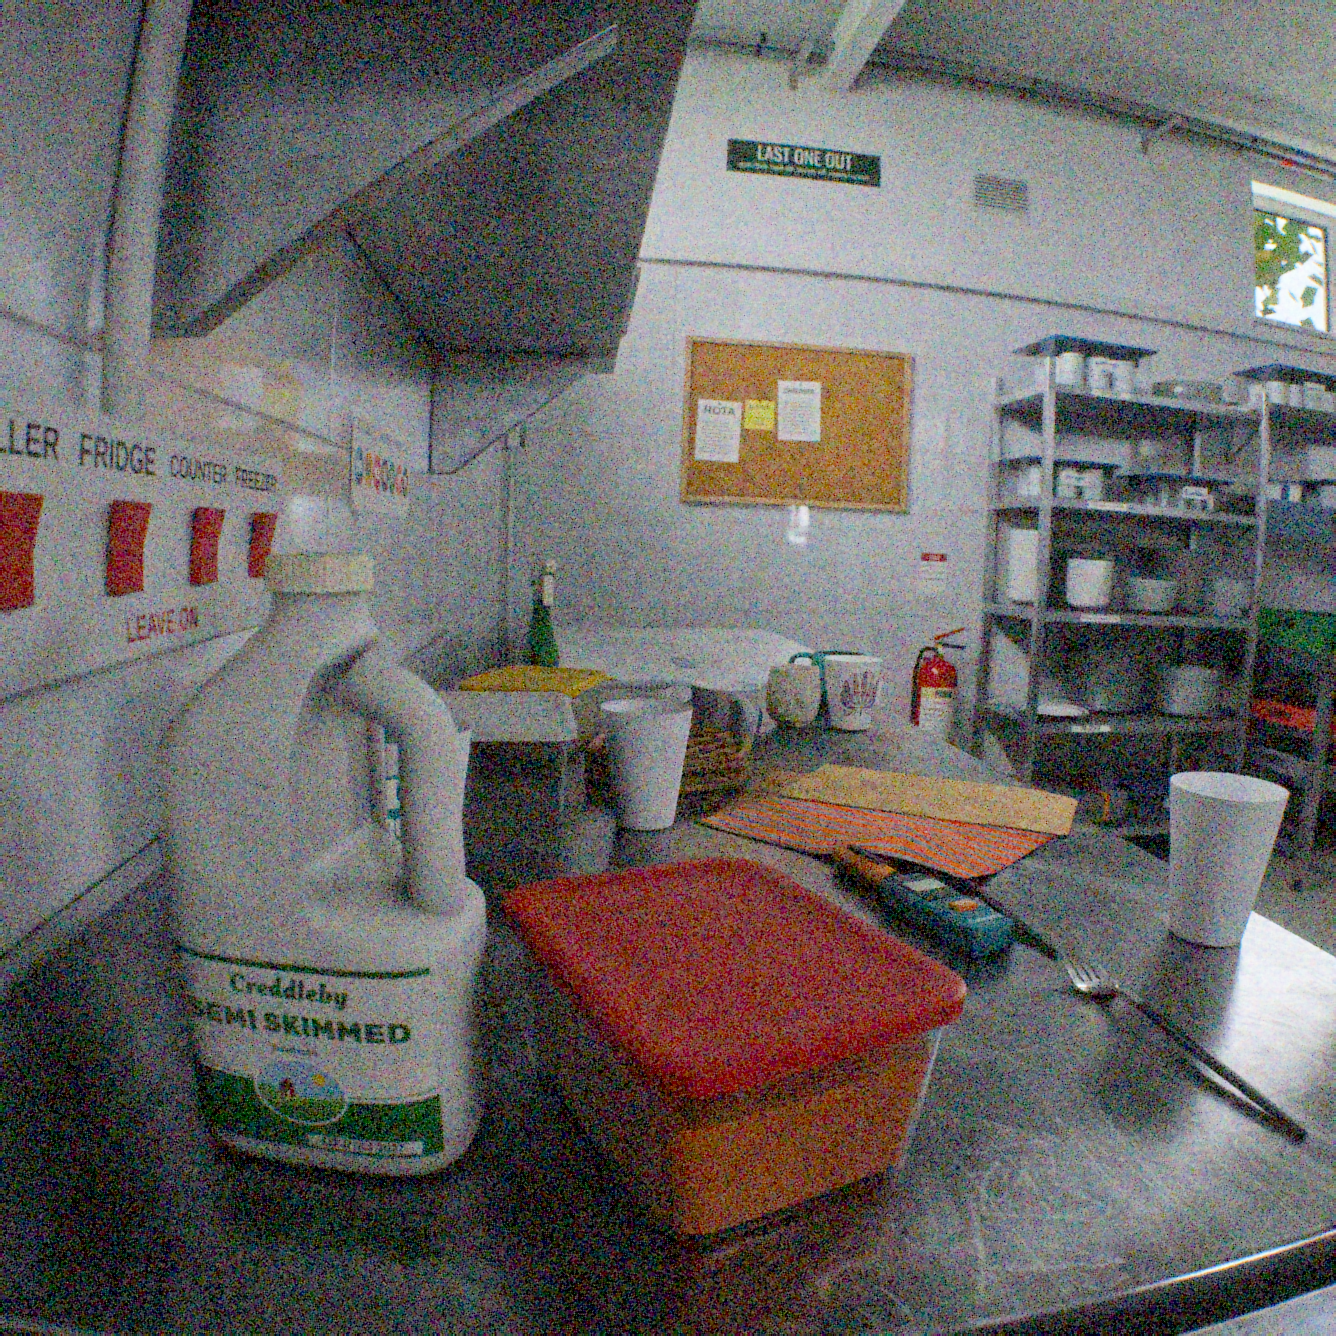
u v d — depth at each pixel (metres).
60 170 0.288
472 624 1.861
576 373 1.275
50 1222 0.254
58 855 0.324
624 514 3.085
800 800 0.900
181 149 0.355
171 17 0.313
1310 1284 0.283
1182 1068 0.409
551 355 1.267
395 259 0.812
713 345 3.032
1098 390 2.807
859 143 3.015
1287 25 2.491
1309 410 3.088
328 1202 0.302
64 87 0.277
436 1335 0.244
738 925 0.389
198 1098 0.356
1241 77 2.819
